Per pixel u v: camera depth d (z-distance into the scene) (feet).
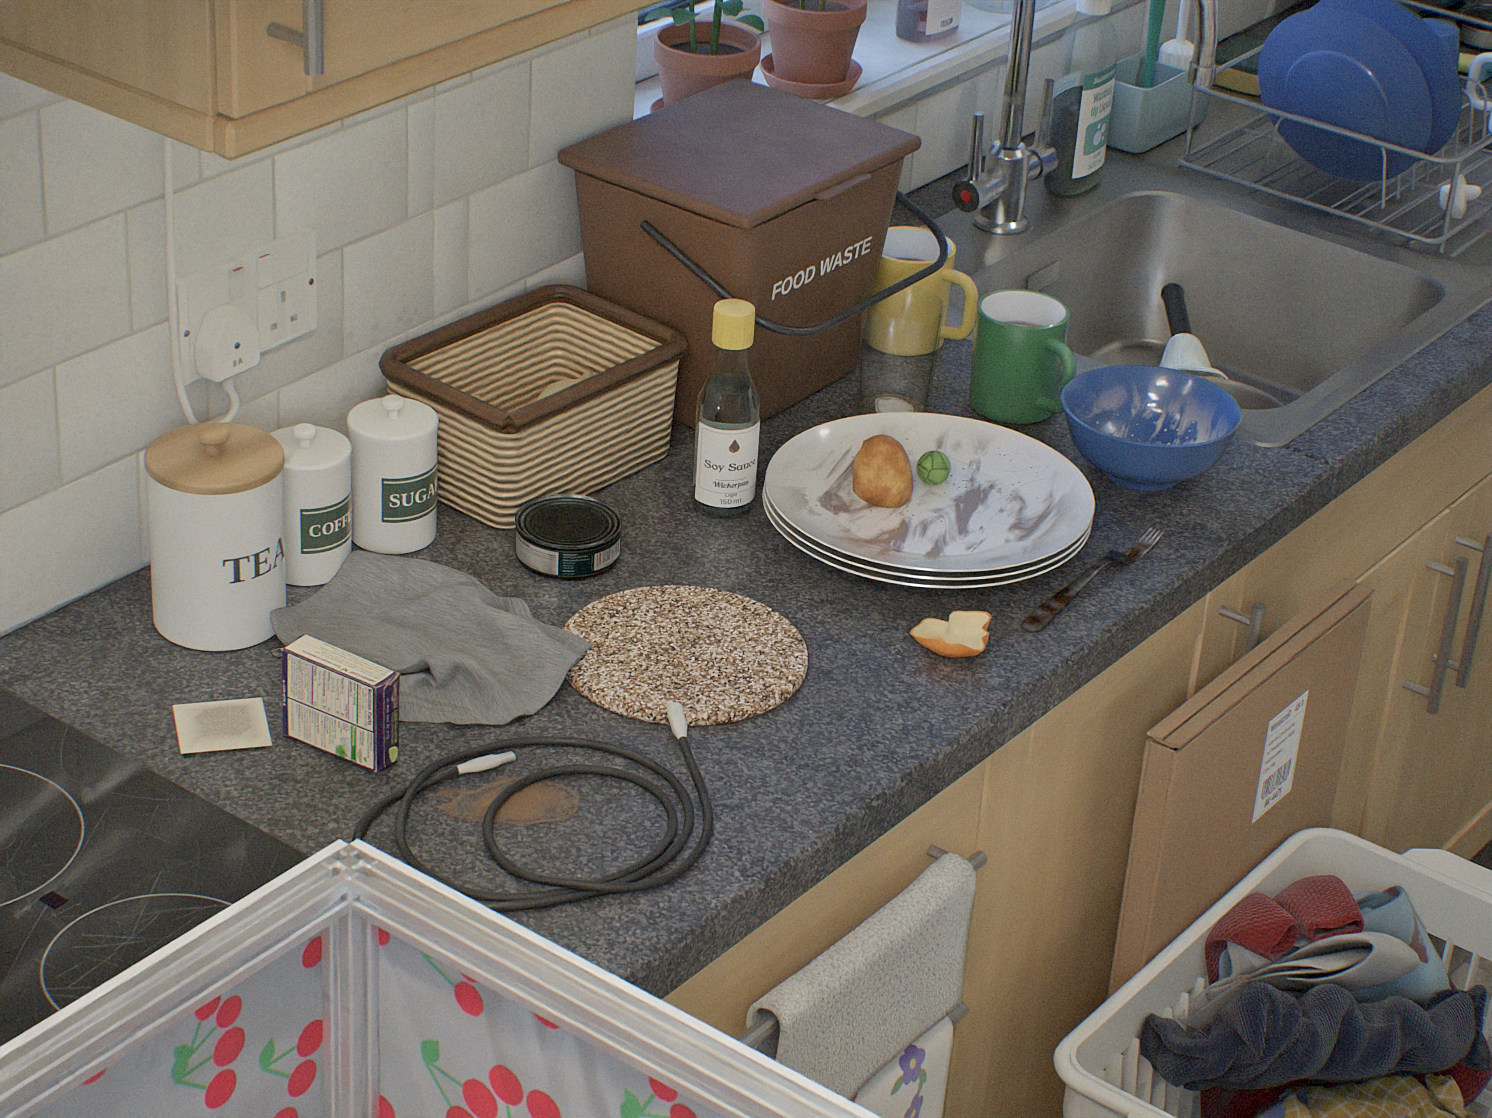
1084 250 10.084
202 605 7.277
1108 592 7.853
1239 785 8.311
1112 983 8.306
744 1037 6.725
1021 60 9.599
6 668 7.231
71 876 6.486
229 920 4.412
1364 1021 8.008
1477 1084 8.568
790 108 8.710
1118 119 10.485
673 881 6.632
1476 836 11.207
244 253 7.554
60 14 6.093
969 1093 8.170
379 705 6.842
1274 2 11.853
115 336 7.304
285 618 7.398
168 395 7.528
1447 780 10.728
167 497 7.161
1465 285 9.700
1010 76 9.635
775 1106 4.119
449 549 7.852
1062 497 8.085
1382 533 9.246
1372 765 9.991
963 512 8.044
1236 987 8.244
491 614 7.392
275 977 4.564
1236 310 10.242
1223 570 8.149
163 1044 4.398
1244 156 10.622
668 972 6.439
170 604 7.313
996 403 8.631
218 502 7.138
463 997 4.563
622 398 8.070
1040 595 7.819
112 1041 4.219
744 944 6.817
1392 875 8.664
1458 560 9.589
